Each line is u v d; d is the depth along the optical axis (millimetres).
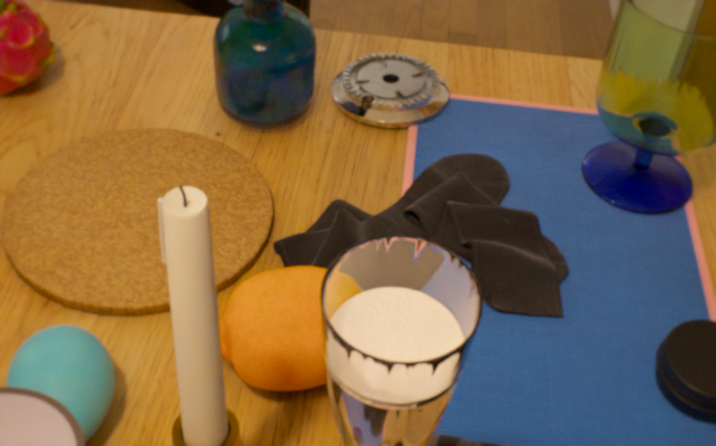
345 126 758
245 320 522
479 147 743
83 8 865
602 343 602
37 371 494
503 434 546
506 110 782
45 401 455
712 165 750
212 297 378
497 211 657
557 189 711
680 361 559
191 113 758
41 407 461
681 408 560
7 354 571
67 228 639
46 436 481
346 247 617
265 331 518
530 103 791
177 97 773
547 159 737
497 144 747
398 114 753
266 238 647
